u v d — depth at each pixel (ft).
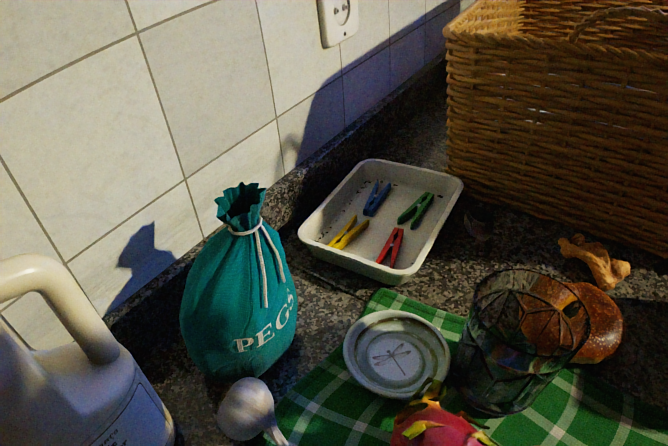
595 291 0.928
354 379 1.112
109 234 1.206
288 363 1.232
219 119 1.282
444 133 1.875
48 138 0.968
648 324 0.850
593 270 1.003
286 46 1.328
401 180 1.638
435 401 0.830
